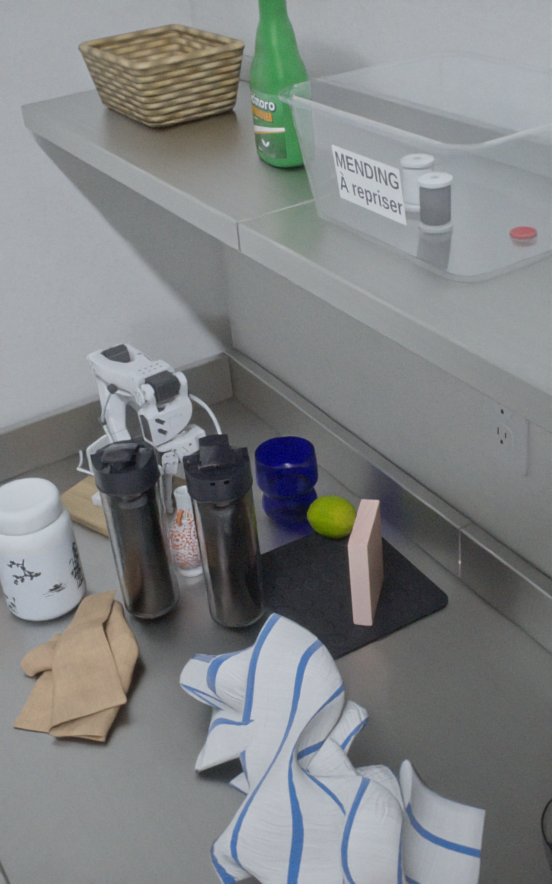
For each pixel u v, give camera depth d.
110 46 1.330
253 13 1.347
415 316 0.738
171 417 1.297
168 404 1.306
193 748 1.124
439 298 0.760
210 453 1.184
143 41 1.348
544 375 0.650
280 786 0.977
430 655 1.210
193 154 1.127
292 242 0.881
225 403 1.757
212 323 1.731
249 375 1.684
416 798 0.996
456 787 1.049
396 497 1.390
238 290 1.676
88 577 1.393
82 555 1.435
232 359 1.724
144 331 1.673
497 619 1.250
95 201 1.543
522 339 0.693
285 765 0.985
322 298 0.843
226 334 1.754
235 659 1.108
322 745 1.034
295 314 1.528
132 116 1.259
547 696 1.140
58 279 1.563
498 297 0.752
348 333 1.410
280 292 1.547
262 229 0.914
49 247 1.536
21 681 1.237
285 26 1.006
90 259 1.576
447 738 1.104
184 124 1.235
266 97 1.022
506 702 1.138
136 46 1.345
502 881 0.956
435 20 1.044
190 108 1.229
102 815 1.061
